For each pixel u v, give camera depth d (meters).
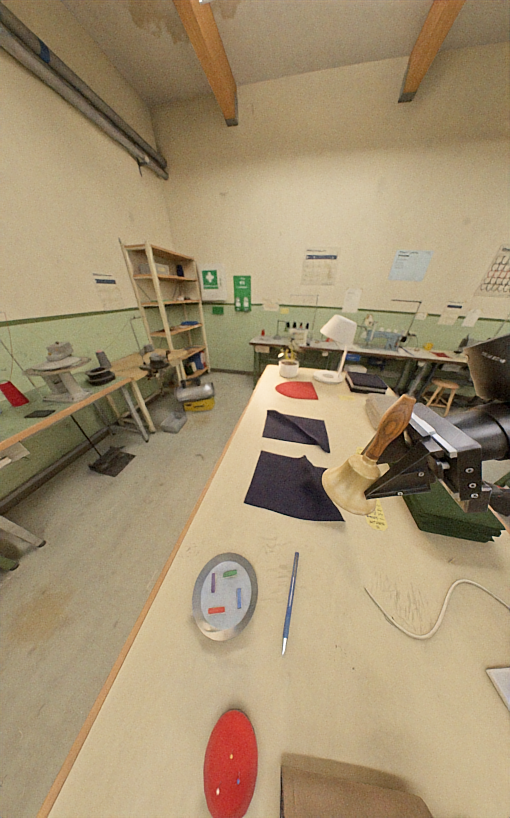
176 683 0.227
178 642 0.258
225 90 1.395
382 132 1.532
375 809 0.151
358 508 0.224
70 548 1.037
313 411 0.811
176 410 2.346
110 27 1.163
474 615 0.280
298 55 1.322
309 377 1.134
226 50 1.300
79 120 1.246
